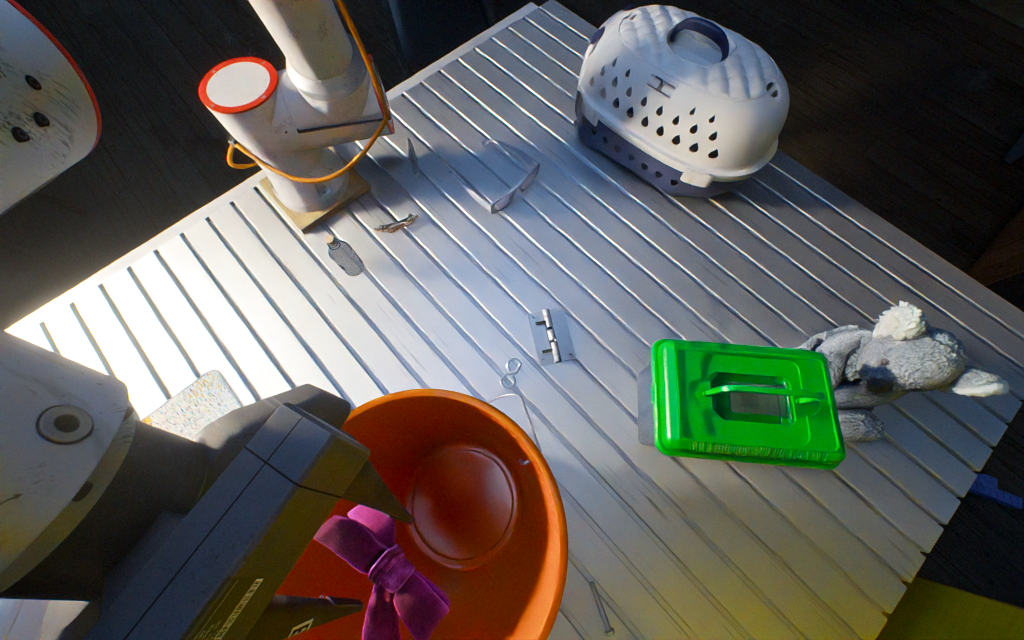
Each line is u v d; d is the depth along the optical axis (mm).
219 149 1977
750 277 693
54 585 113
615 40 612
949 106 2042
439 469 580
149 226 1819
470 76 871
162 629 100
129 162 1952
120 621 103
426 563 530
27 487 96
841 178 1886
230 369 641
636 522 559
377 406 347
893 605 522
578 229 730
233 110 536
